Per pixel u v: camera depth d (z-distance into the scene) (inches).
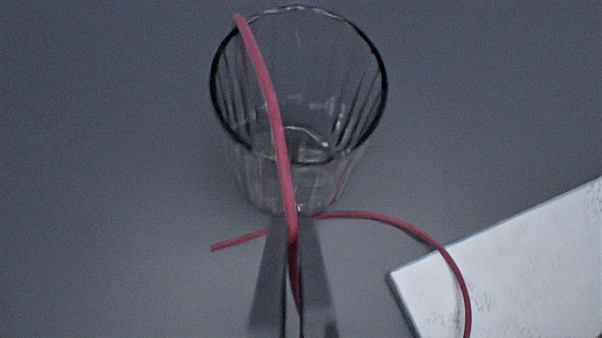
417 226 10.73
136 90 11.39
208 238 10.37
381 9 12.54
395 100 11.71
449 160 11.28
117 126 11.07
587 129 11.76
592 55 12.46
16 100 11.13
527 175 11.28
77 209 10.41
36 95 11.20
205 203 10.62
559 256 10.32
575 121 11.81
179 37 11.92
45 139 10.87
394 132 11.43
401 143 11.35
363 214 10.60
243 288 10.08
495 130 11.60
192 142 11.06
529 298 10.00
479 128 11.60
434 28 12.44
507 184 11.17
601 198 10.81
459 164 11.27
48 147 10.82
